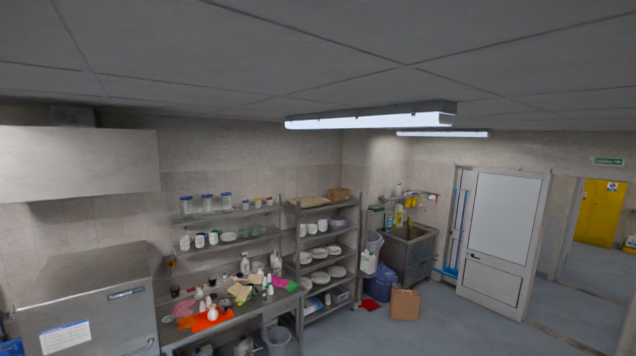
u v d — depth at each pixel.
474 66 0.547
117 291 1.594
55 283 1.580
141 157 1.517
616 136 2.630
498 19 0.333
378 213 3.906
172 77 0.733
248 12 0.335
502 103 1.051
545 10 0.306
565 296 4.048
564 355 2.908
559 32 0.359
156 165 1.570
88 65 0.610
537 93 0.819
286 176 3.088
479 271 3.753
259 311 2.298
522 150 3.293
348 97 1.015
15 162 1.217
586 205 6.145
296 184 3.194
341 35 0.403
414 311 3.419
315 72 0.638
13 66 0.641
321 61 0.544
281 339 2.936
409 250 3.868
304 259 2.995
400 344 3.026
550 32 0.361
